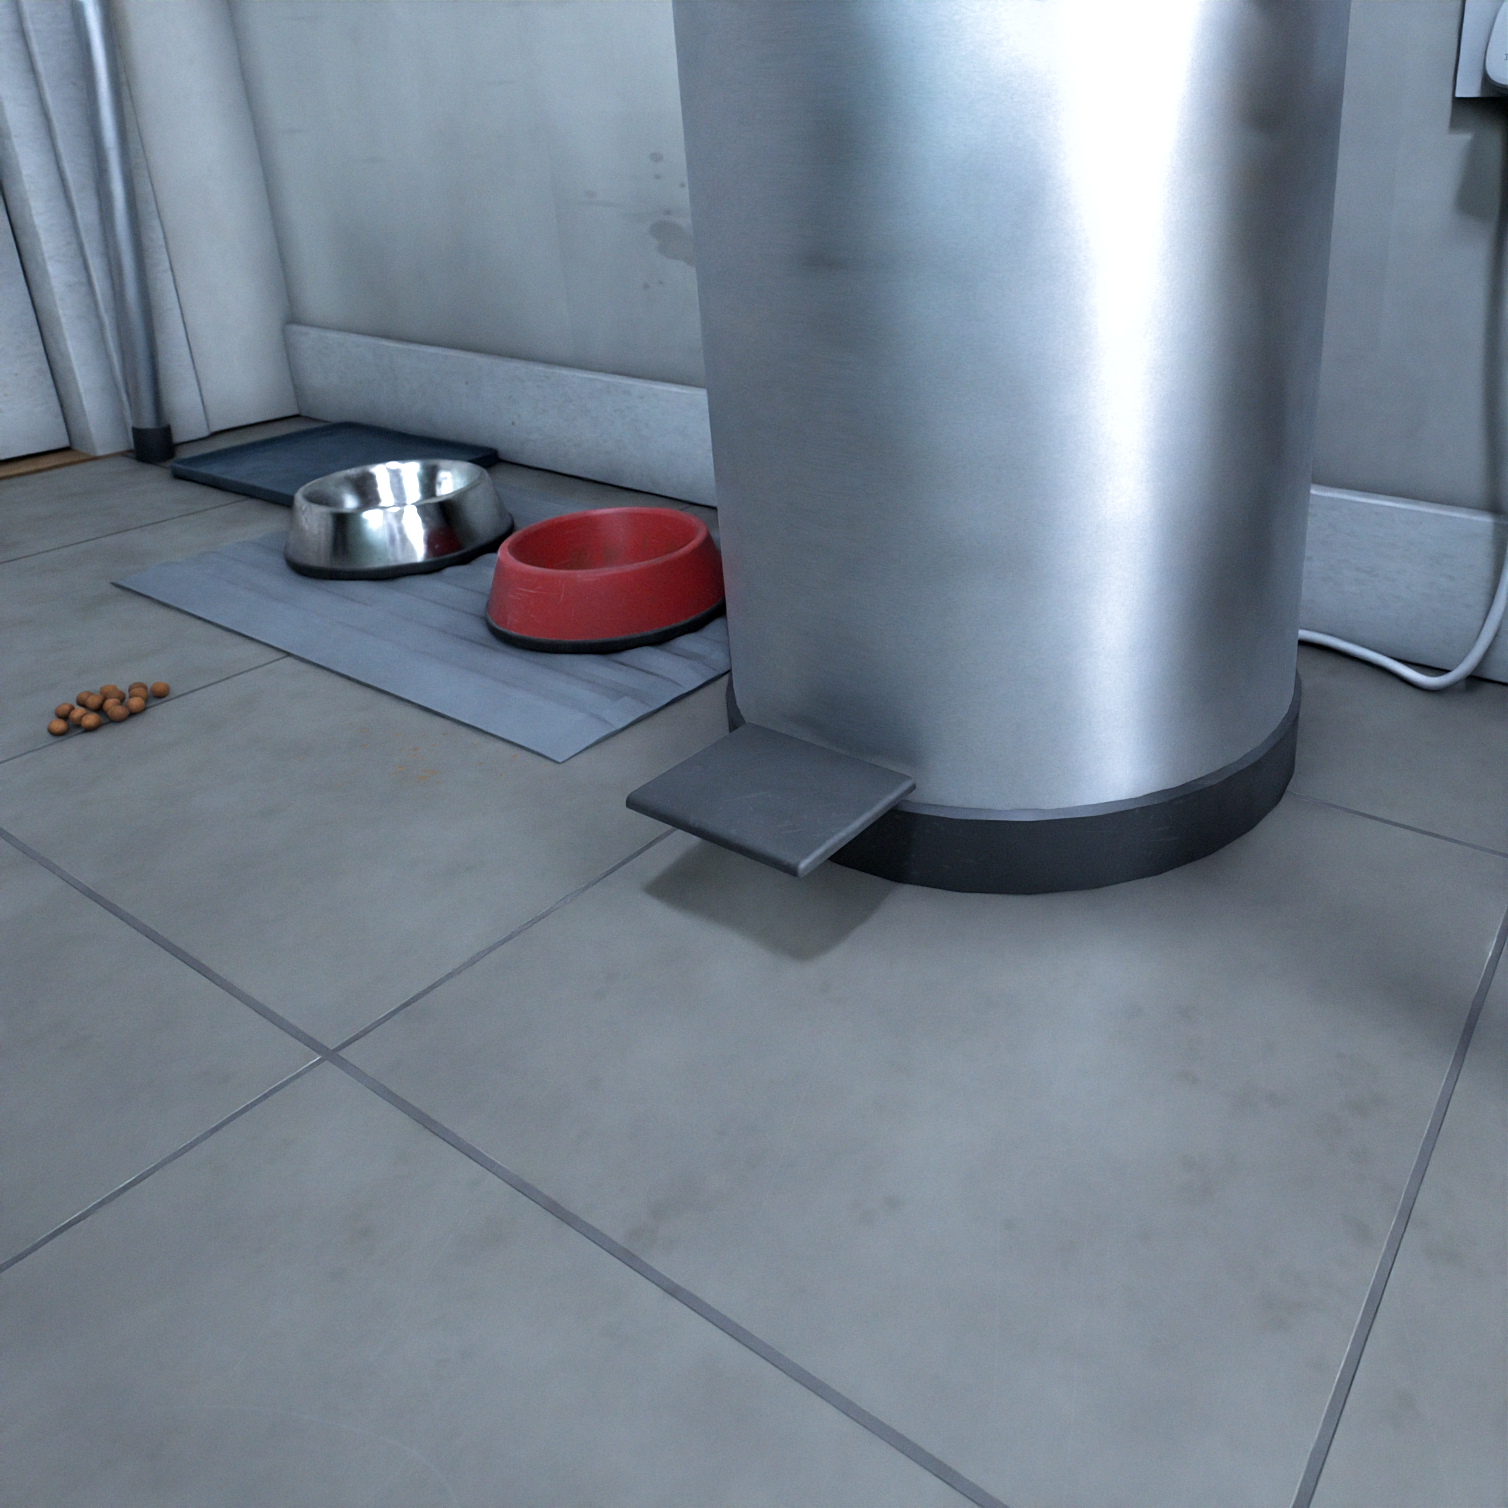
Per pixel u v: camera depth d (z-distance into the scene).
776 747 0.493
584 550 0.792
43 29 1.009
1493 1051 0.413
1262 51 0.419
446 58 0.997
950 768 0.482
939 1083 0.400
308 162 1.141
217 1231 0.349
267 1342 0.318
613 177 0.935
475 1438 0.295
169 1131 0.383
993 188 0.405
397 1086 0.400
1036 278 0.415
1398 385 0.664
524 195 0.995
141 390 1.079
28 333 1.085
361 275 1.149
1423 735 0.617
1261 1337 0.318
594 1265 0.338
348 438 1.162
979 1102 0.393
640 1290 0.331
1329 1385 0.306
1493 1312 0.324
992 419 0.432
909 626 0.465
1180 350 0.437
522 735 0.616
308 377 1.225
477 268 1.054
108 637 0.739
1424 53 0.609
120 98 1.028
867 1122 0.385
